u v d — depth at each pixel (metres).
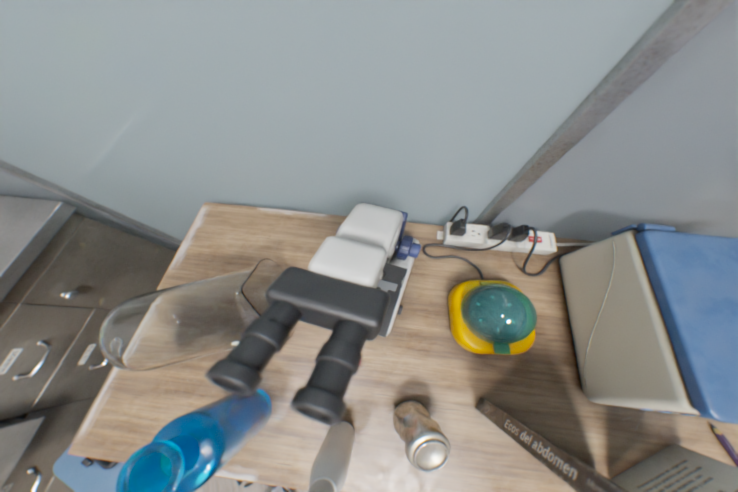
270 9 0.239
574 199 0.480
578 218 0.547
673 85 0.263
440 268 0.558
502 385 0.460
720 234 0.542
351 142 0.401
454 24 0.234
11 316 0.714
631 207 0.484
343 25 0.245
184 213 0.803
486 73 0.273
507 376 0.466
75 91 0.365
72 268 0.837
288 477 0.402
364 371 0.469
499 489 0.397
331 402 0.161
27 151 0.545
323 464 0.304
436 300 0.527
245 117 0.376
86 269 0.877
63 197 0.790
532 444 0.289
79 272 0.858
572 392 0.455
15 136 0.495
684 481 0.357
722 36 0.219
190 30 0.266
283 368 0.470
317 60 0.281
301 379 0.462
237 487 1.158
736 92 0.262
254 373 0.173
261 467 0.407
